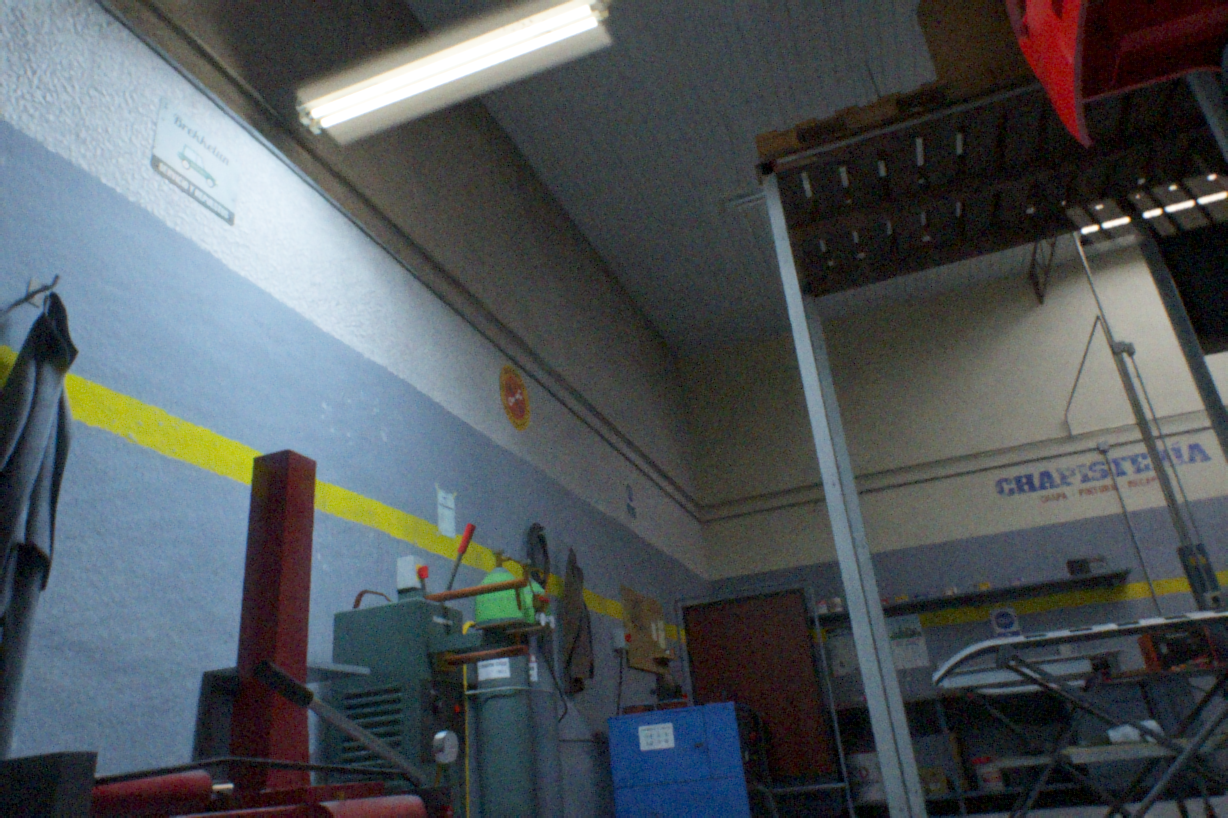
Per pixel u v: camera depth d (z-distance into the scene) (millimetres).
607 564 5893
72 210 2389
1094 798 6366
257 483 1902
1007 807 7045
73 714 2067
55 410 2071
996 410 8214
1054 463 7868
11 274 2172
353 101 3169
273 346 3072
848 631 7982
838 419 4469
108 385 2372
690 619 6929
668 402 8711
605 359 6946
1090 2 2261
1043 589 7540
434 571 3757
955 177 4038
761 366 9235
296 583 1832
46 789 1207
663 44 5280
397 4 4710
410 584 3437
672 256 7588
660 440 8052
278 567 1800
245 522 2747
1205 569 5187
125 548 2306
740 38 5300
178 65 2899
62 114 2430
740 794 4595
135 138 2671
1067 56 1902
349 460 3350
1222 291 4085
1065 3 1788
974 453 8100
